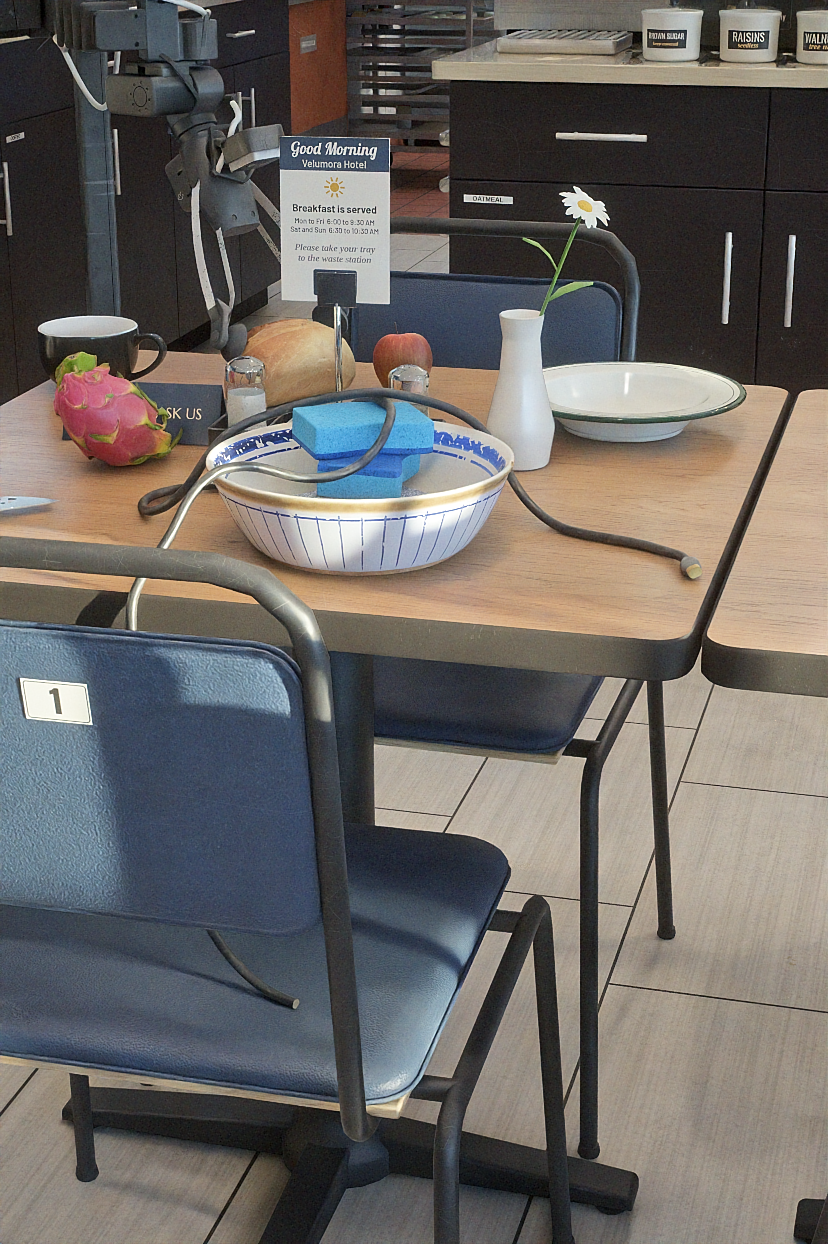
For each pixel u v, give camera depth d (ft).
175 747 4.177
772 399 6.661
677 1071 7.363
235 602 4.845
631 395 6.508
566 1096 7.217
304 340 6.504
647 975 8.003
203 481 4.976
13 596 4.992
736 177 10.906
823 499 5.608
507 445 5.265
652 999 7.833
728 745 10.092
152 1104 6.964
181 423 6.174
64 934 5.279
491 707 6.704
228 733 4.127
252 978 4.986
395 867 5.625
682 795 9.552
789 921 8.406
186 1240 6.467
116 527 5.402
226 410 6.235
